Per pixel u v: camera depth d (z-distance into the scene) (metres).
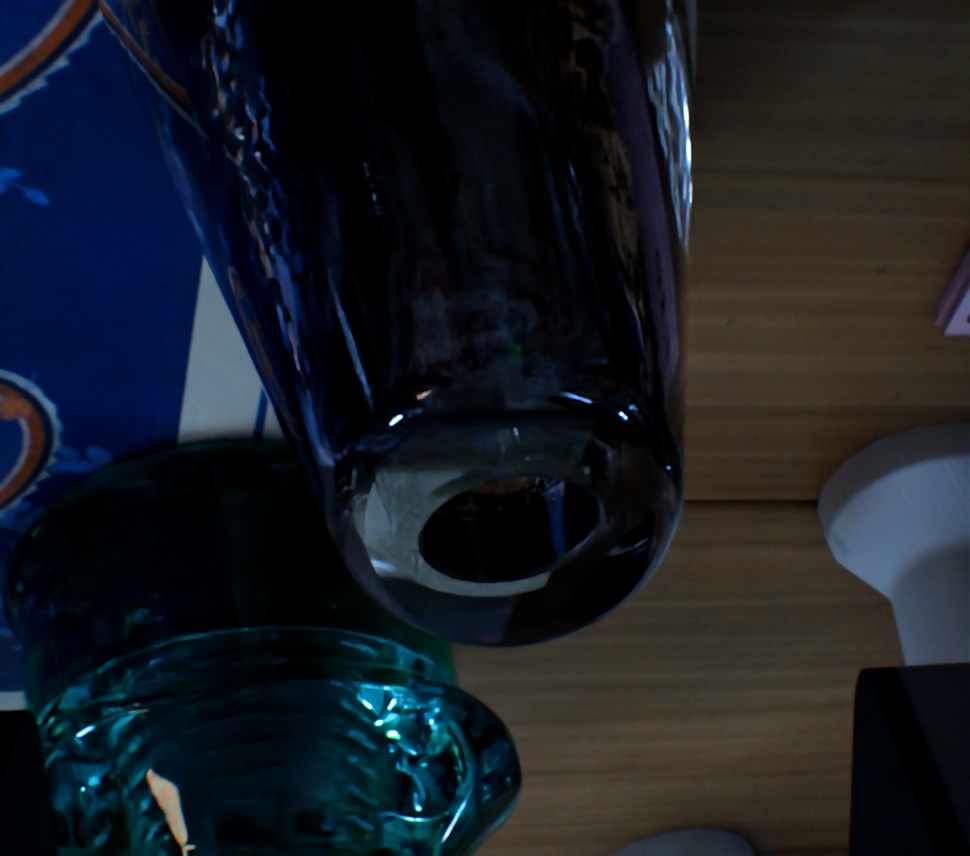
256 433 0.390
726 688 0.496
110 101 0.319
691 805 0.543
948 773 0.113
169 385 0.375
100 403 0.376
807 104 0.344
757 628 0.476
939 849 0.107
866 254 0.377
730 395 0.404
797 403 0.410
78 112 0.320
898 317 0.393
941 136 0.355
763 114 0.344
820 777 0.542
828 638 0.485
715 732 0.513
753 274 0.377
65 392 0.372
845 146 0.354
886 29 0.333
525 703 0.487
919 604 0.415
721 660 0.485
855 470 0.426
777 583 0.462
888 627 0.486
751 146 0.350
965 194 0.368
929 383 0.412
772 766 0.533
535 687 0.481
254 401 0.383
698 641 0.477
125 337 0.363
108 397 0.375
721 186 0.357
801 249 0.373
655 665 0.482
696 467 0.422
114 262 0.348
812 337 0.394
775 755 0.528
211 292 0.357
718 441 0.416
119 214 0.339
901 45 0.337
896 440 0.423
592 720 0.498
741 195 0.359
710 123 0.344
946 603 0.411
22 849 0.121
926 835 0.109
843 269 0.379
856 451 0.426
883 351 0.401
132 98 0.320
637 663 0.480
